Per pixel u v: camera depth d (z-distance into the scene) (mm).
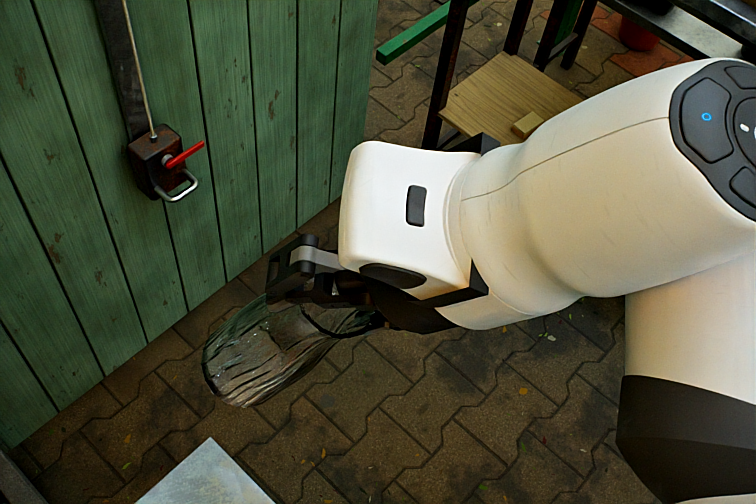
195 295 1781
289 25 1421
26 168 1146
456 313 400
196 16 1221
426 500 1641
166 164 1263
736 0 1224
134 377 1730
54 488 1579
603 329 1923
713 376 331
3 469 1278
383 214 371
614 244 308
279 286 483
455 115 1857
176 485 760
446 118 1851
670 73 299
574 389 1821
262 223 1813
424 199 379
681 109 288
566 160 316
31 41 1017
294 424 1706
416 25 1759
